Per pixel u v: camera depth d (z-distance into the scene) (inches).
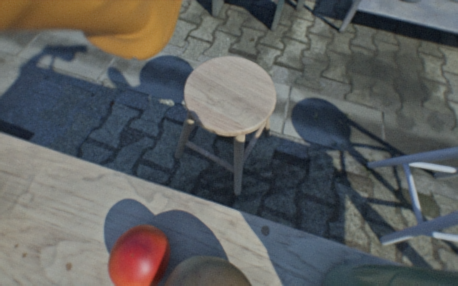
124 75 52.32
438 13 58.49
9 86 48.79
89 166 11.98
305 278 10.15
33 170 11.70
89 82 50.85
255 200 40.33
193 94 29.69
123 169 41.62
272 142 46.19
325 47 60.97
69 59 53.63
